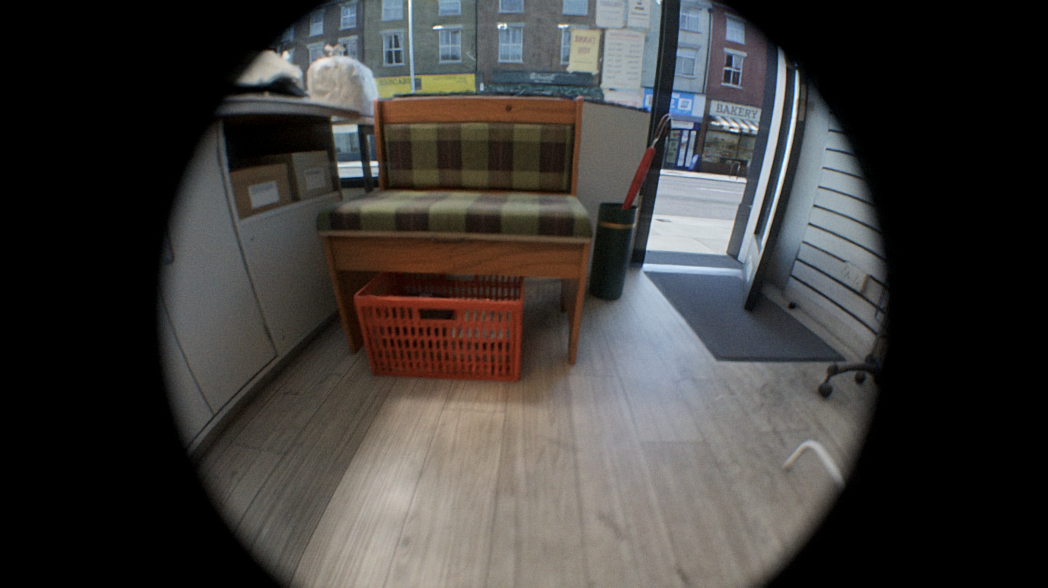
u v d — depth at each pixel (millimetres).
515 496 685
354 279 1106
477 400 949
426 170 1264
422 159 1247
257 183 840
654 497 682
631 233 1467
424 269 983
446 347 1128
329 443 781
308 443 774
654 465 759
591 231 882
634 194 1458
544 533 612
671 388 1017
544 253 944
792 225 1745
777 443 804
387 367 1019
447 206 896
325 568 516
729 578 511
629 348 1219
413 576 526
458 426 859
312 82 1144
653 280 1853
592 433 850
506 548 584
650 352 1198
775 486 685
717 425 872
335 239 947
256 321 861
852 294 1233
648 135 1726
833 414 885
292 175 997
